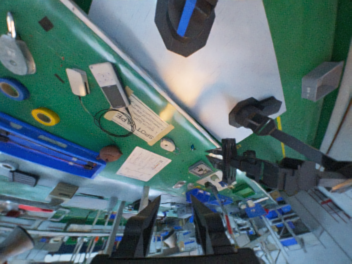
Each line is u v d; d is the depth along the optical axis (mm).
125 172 543
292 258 3143
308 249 3018
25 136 279
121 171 533
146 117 343
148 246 105
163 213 1215
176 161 536
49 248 1941
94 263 67
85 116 314
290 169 180
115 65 241
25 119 294
